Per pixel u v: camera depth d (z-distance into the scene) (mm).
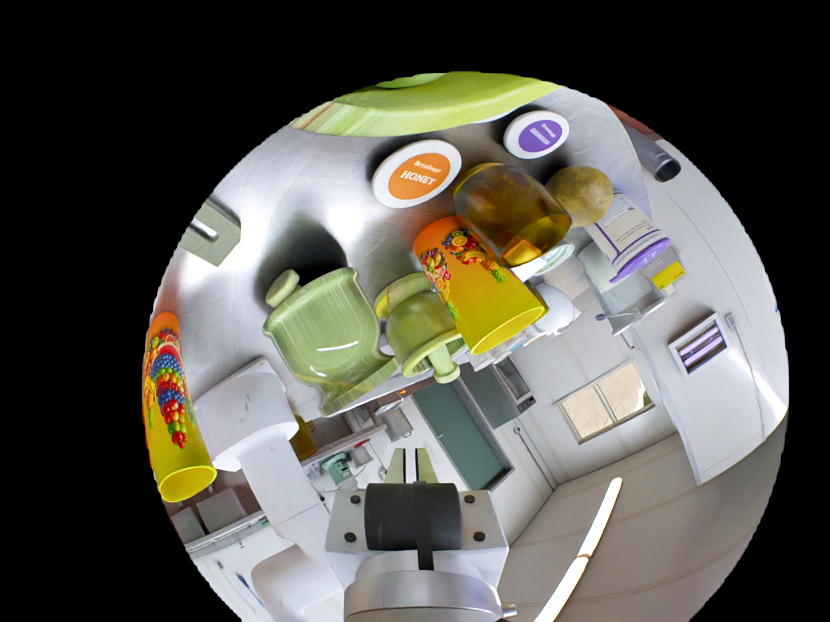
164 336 106
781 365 914
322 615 1960
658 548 1917
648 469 3488
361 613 88
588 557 2517
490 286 252
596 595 1889
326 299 203
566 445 5005
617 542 2493
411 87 57
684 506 2162
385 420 3317
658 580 1514
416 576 105
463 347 395
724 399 1422
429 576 106
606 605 1667
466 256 258
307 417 602
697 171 833
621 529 2671
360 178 161
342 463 2588
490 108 60
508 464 4769
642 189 368
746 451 1316
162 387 97
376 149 139
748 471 1579
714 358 1327
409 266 323
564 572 2571
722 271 1187
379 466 3339
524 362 5054
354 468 3124
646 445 4150
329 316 205
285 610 204
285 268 201
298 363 209
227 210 99
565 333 4505
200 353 195
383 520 129
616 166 271
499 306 249
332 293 206
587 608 1781
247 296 194
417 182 180
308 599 241
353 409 3462
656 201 1314
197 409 249
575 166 228
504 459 4787
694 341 1456
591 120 158
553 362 4757
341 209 182
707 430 1550
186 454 102
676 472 2854
